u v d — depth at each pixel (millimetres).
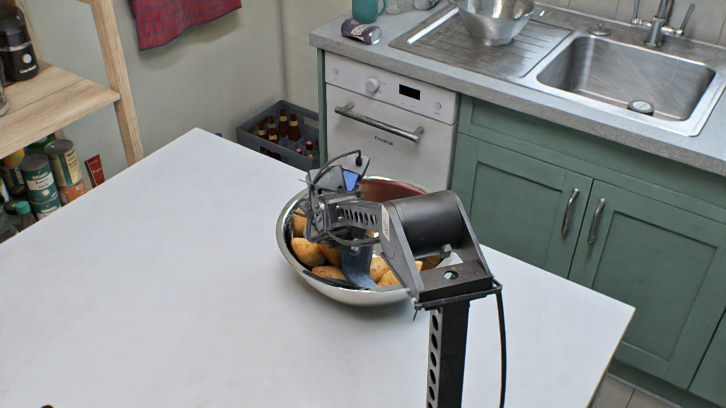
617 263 1919
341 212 1101
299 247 1414
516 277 1507
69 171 1927
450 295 725
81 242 1578
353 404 1242
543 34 2090
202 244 1578
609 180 1795
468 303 739
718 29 2003
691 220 1722
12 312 1406
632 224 1830
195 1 2407
